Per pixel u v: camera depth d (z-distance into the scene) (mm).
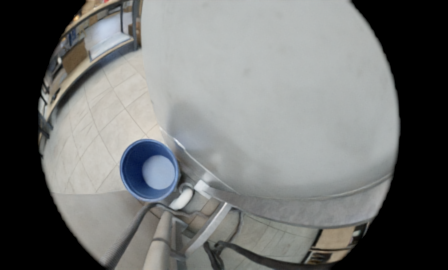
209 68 97
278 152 116
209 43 78
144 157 612
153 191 521
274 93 77
